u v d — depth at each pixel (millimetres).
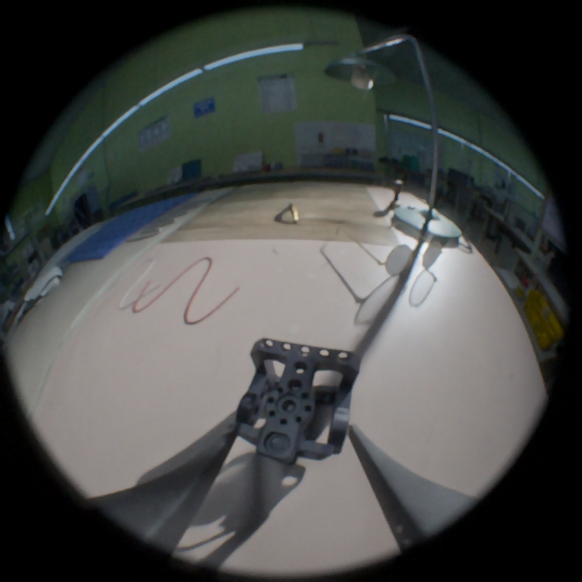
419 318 180
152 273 300
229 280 260
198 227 439
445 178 2887
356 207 454
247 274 266
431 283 219
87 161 2576
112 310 234
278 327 193
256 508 72
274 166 2116
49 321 224
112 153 2524
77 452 60
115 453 84
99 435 92
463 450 67
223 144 2432
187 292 249
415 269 245
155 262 331
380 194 570
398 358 151
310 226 371
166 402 135
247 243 339
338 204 476
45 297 327
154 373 157
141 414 123
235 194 678
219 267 287
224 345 181
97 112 1541
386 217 399
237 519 62
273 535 51
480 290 196
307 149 2079
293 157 2426
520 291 421
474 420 83
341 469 92
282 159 2474
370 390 134
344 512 63
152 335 194
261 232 368
